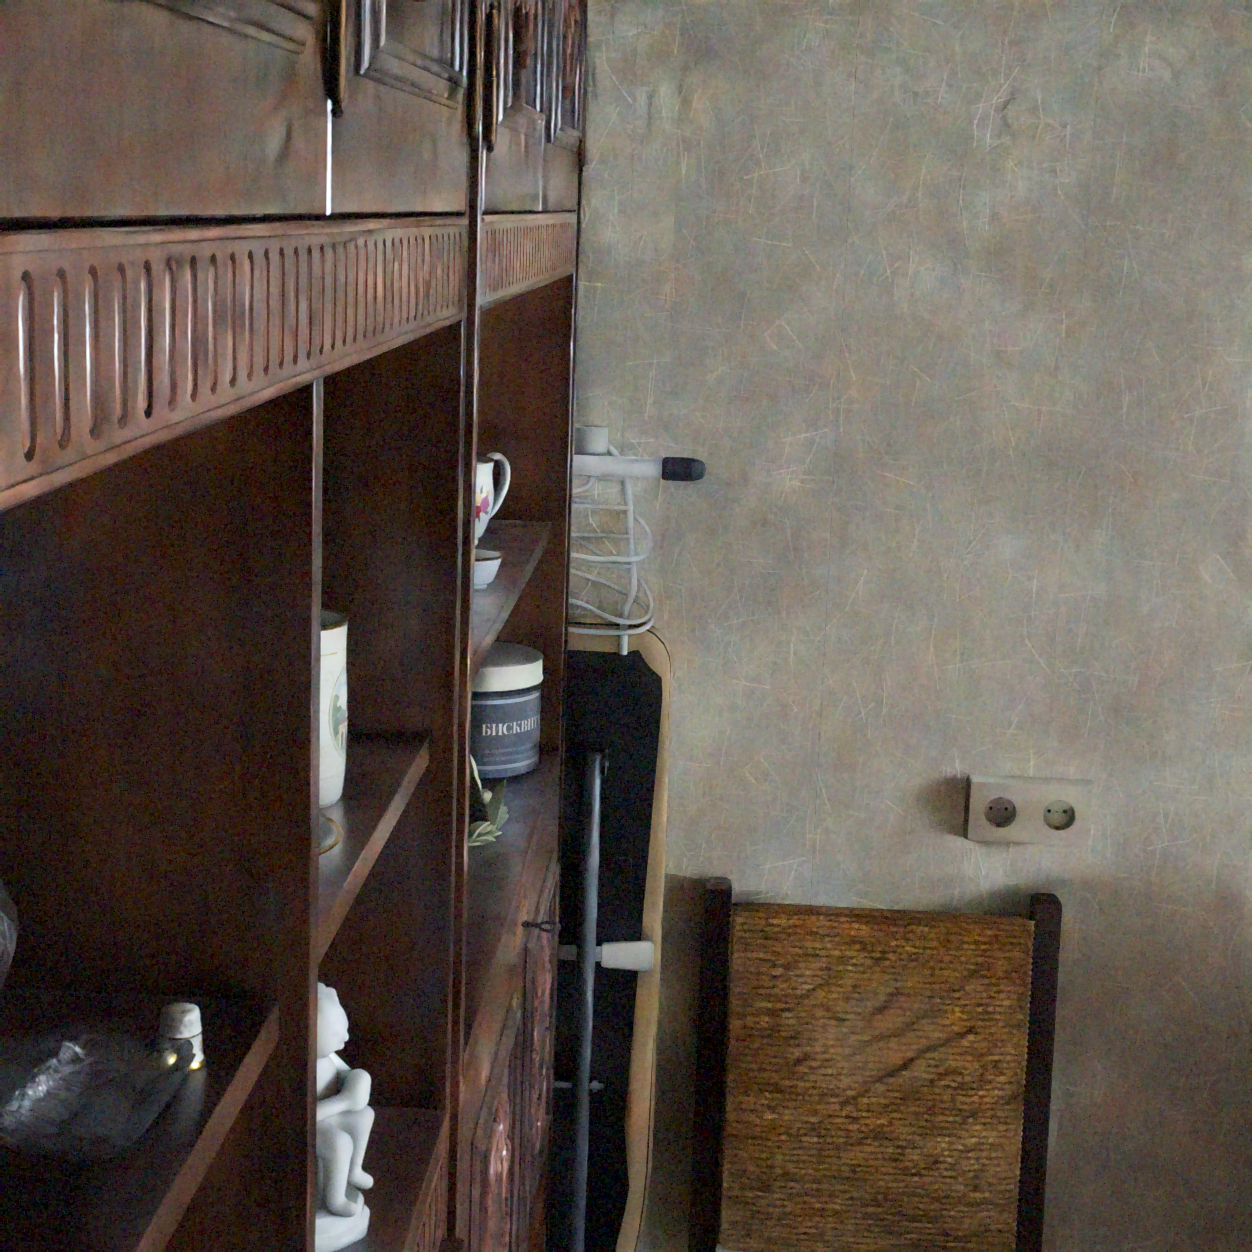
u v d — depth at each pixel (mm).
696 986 2717
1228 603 2593
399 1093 1427
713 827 2676
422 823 1391
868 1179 2642
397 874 1399
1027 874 2668
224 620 892
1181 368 2543
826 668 2631
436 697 1375
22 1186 742
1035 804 2630
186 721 901
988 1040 2626
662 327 2563
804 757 2654
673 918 2701
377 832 1177
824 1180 2646
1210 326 2532
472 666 1611
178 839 911
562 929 2666
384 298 1021
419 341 1333
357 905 1404
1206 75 2479
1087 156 2502
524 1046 2039
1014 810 2649
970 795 2632
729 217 2535
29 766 908
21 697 902
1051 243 2523
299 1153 935
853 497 2590
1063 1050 2709
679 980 2716
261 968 920
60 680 900
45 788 909
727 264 2545
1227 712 2618
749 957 2636
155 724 902
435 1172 1372
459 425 1342
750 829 2675
